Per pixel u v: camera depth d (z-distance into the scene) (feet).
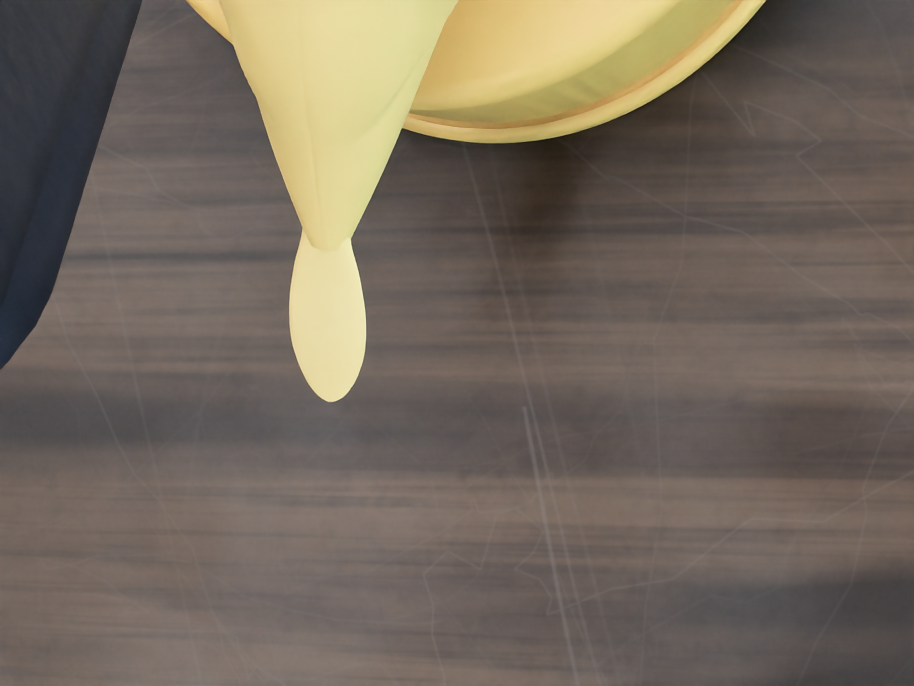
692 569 0.801
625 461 0.804
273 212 0.832
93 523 0.870
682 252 0.789
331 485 0.839
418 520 0.830
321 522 0.842
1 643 0.889
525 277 0.807
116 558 0.869
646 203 0.790
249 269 0.838
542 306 0.806
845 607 0.786
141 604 0.868
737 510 0.794
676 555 0.802
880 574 0.781
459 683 0.833
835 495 0.783
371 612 0.840
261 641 0.855
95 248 0.856
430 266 0.817
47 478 0.874
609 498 0.807
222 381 0.847
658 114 0.785
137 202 0.848
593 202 0.796
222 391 0.847
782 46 0.770
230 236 0.839
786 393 0.784
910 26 0.756
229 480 0.851
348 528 0.839
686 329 0.791
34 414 0.872
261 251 0.836
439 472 0.825
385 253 0.821
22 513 0.879
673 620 0.805
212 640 0.861
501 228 0.807
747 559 0.795
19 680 0.888
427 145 0.812
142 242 0.850
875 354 0.773
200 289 0.845
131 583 0.868
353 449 0.834
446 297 0.816
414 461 0.828
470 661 0.831
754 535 0.793
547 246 0.803
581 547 0.812
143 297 0.852
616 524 0.808
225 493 0.852
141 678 0.872
